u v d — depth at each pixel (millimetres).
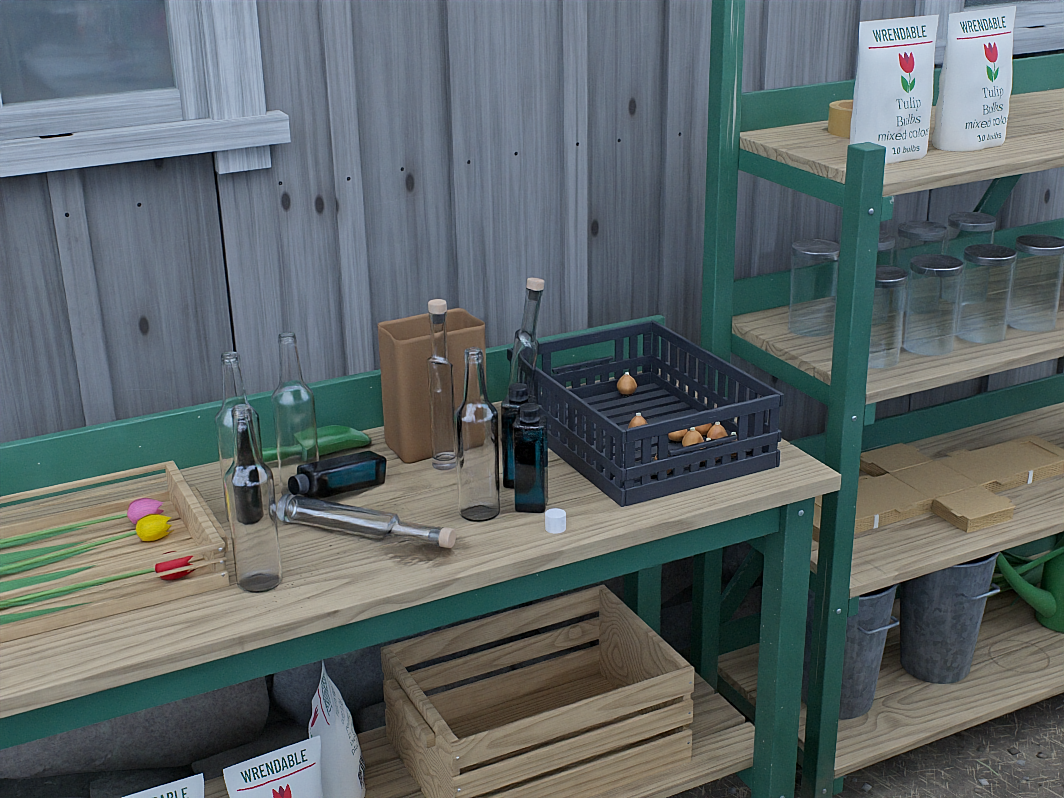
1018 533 2668
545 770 2338
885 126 2300
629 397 2518
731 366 2334
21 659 1795
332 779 2335
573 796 2388
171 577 1940
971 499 2735
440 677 2565
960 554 2600
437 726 2277
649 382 2588
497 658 2610
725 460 2216
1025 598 3015
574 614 2659
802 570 2310
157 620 1876
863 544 2639
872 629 2696
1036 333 2590
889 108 2291
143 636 1840
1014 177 2939
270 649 1914
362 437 2396
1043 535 2692
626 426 2402
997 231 2957
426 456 2316
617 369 2544
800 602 2335
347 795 2354
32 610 1888
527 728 2287
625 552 2144
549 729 2310
